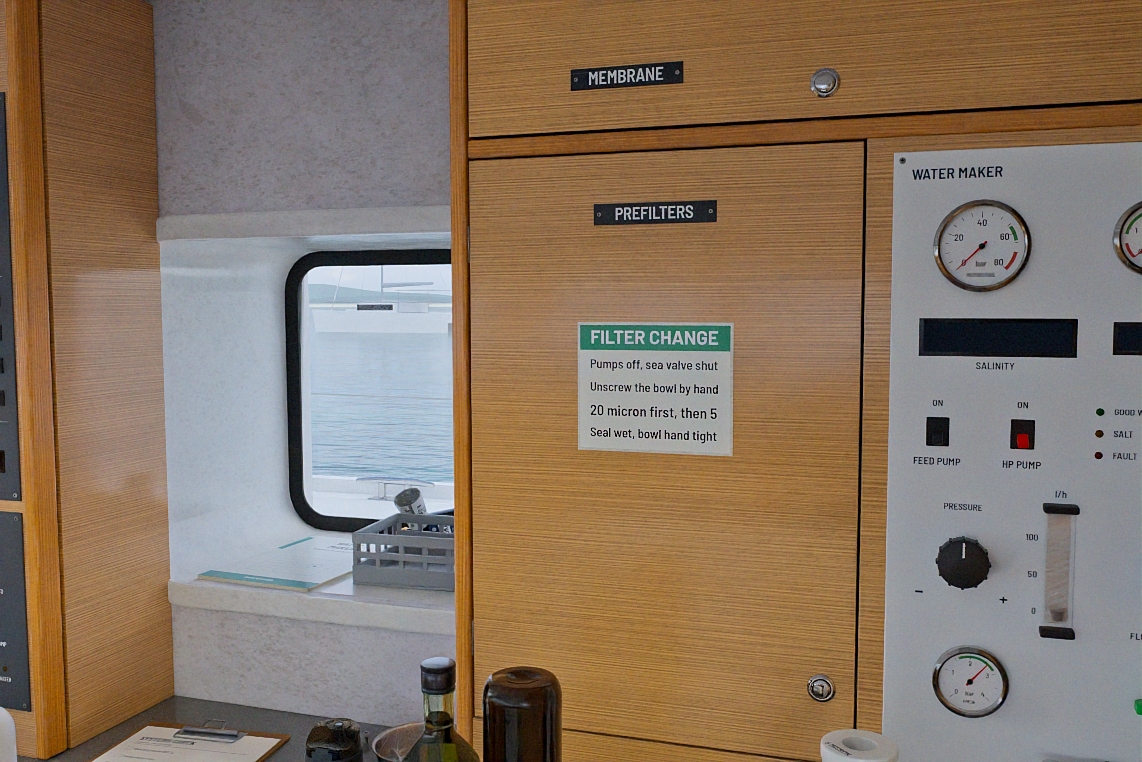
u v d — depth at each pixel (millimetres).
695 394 1065
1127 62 920
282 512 1949
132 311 1513
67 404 1401
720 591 1073
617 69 1067
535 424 1125
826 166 1009
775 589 1054
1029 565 973
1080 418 950
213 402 1768
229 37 1503
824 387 1025
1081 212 938
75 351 1412
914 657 1013
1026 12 943
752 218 1035
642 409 1084
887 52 984
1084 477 953
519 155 1111
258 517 1882
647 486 1090
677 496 1080
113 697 1492
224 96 1512
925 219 981
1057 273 948
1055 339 951
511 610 1150
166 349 1655
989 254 964
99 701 1467
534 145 1103
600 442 1102
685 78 1047
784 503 1045
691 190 1053
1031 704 981
